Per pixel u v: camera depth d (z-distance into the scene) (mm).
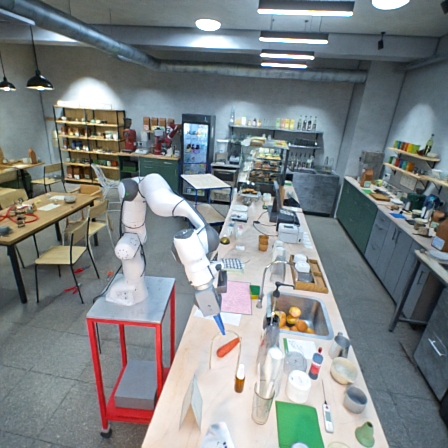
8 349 2266
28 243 3904
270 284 1707
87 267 3437
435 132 3625
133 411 1670
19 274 2656
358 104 5007
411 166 3925
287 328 1514
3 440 1669
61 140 6718
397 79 4644
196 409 899
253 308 1489
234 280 1722
